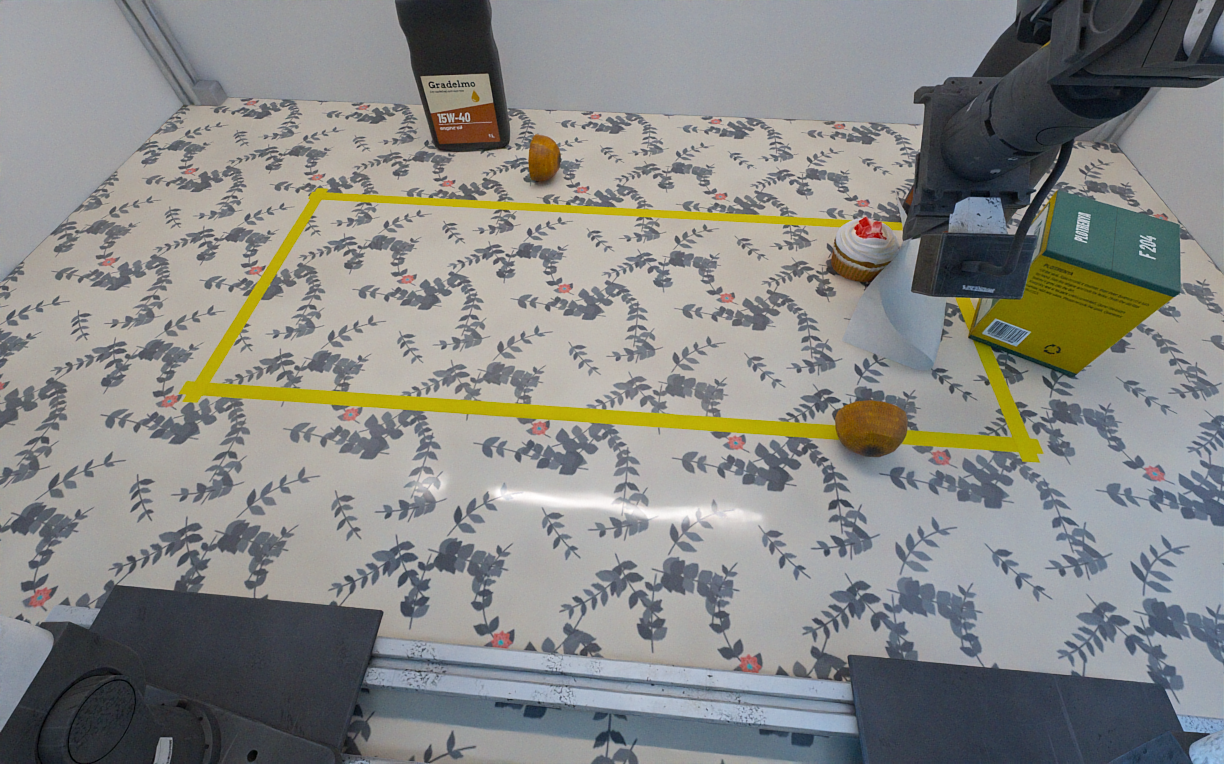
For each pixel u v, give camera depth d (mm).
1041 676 338
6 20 589
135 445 479
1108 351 532
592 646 382
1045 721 324
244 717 323
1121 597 399
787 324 556
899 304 497
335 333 553
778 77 737
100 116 696
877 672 340
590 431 484
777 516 437
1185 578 406
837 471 460
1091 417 489
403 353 537
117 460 471
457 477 459
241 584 409
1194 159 633
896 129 766
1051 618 391
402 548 424
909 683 336
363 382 517
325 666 344
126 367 530
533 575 411
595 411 496
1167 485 450
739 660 377
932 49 692
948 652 379
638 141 753
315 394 509
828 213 659
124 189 698
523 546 424
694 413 494
